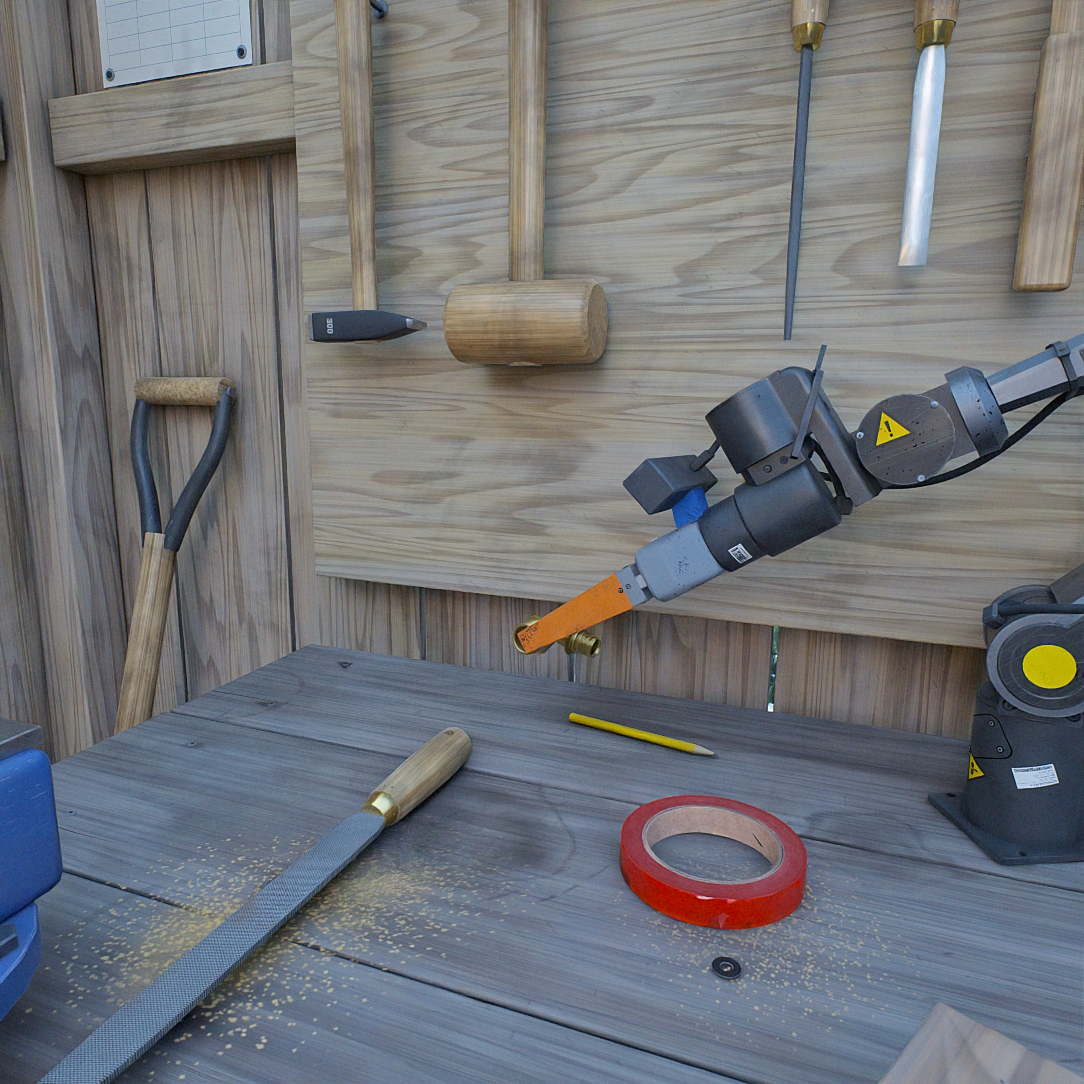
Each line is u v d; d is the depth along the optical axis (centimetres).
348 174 67.7
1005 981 37.8
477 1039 34.1
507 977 37.7
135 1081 31.9
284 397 88.3
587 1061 33.0
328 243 75.9
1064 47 48.9
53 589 96.9
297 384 87.3
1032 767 47.2
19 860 33.6
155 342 93.5
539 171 62.2
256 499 92.2
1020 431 49.9
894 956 39.4
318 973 37.8
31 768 33.9
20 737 34.1
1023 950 39.9
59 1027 34.5
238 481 92.7
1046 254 51.1
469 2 67.0
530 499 73.1
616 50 63.5
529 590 74.8
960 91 55.8
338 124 73.3
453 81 68.7
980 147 56.0
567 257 67.9
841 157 59.2
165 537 88.2
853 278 60.3
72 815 51.4
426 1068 32.6
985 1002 36.5
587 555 72.0
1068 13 48.7
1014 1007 36.2
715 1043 34.0
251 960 38.7
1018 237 52.5
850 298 60.6
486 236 70.1
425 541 77.9
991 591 60.7
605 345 68.0
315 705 69.7
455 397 74.0
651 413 67.7
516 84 61.0
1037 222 50.9
